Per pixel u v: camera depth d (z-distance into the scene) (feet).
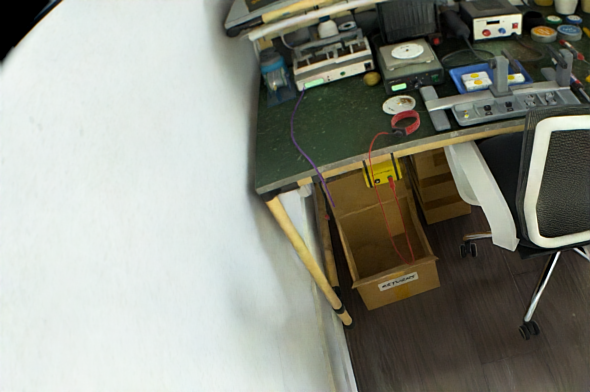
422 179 4.763
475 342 5.018
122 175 1.249
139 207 1.383
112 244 1.178
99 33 0.875
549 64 3.175
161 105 1.563
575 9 3.579
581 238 3.703
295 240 3.462
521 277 5.272
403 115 2.931
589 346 4.979
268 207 3.321
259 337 2.533
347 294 5.249
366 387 4.873
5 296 0.623
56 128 0.784
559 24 3.442
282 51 3.370
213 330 1.928
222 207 2.323
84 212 1.005
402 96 3.041
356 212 4.856
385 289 4.893
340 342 4.767
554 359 4.937
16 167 0.618
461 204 5.379
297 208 4.397
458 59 3.214
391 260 5.367
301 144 2.911
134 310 1.282
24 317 0.700
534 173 2.657
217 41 2.344
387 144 2.864
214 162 2.265
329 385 3.903
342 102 3.060
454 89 3.060
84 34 0.771
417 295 5.221
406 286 4.995
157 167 1.546
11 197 0.619
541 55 3.225
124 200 1.268
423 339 5.042
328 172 2.923
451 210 5.428
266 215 3.226
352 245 5.352
